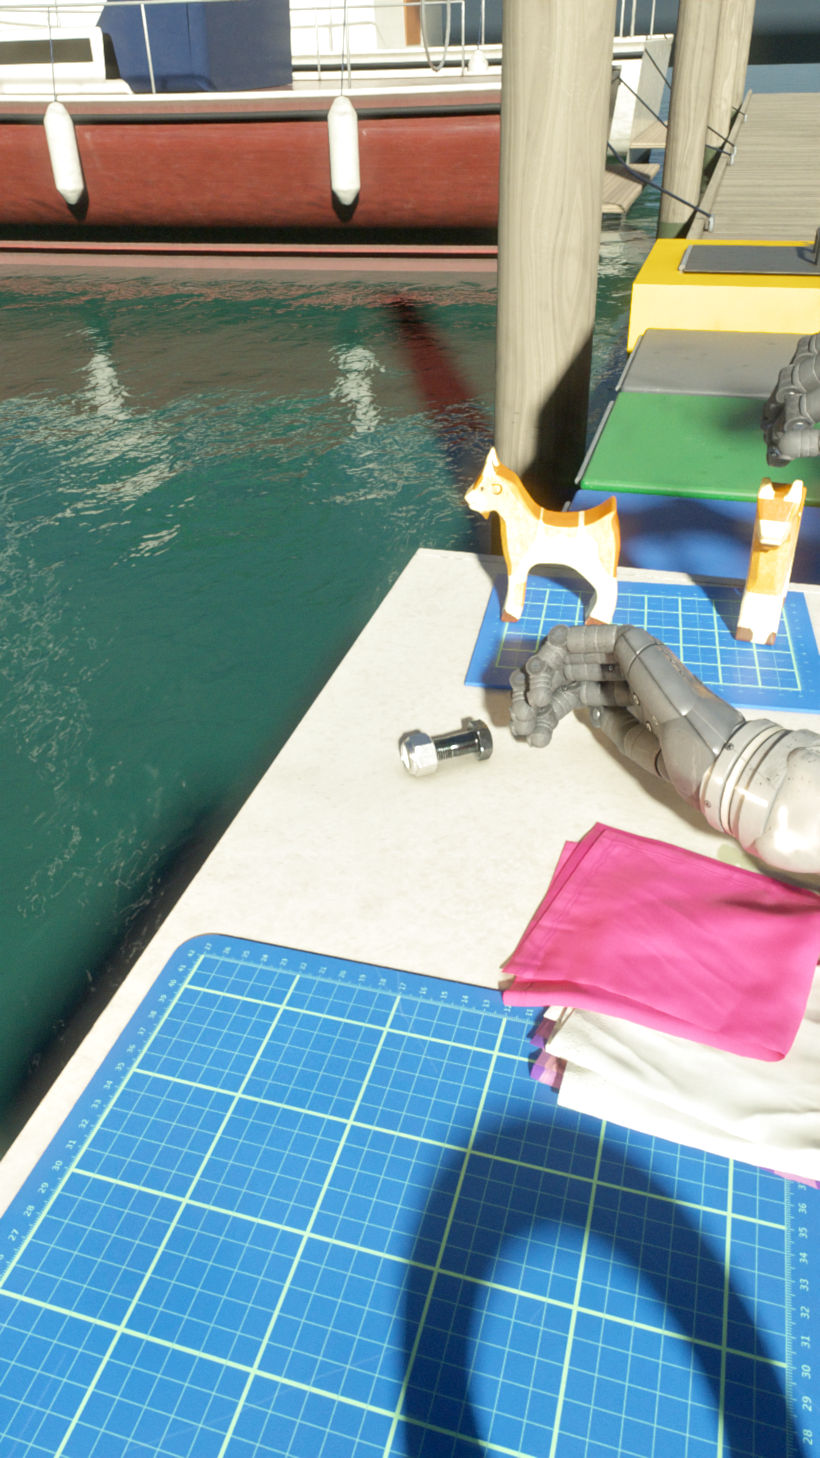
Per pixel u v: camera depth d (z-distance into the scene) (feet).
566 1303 1.203
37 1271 1.253
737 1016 1.473
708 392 5.592
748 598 2.427
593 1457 1.072
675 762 1.698
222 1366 1.157
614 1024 1.483
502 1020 1.551
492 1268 1.240
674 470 4.582
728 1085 1.393
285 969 1.649
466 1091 1.448
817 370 1.902
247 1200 1.322
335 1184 1.337
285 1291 1.224
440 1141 1.384
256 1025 1.557
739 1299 1.201
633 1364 1.146
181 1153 1.381
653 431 5.034
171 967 1.660
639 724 1.956
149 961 1.683
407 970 1.650
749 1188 1.315
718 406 5.334
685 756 1.680
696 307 6.979
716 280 7.022
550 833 1.922
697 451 4.778
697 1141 1.344
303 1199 1.321
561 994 1.526
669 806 1.978
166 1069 1.495
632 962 1.572
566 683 2.041
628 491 4.495
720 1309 1.192
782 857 1.561
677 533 4.011
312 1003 1.589
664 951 1.591
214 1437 1.098
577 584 2.760
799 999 1.490
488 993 1.595
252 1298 1.219
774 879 1.787
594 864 1.823
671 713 1.708
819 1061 1.413
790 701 2.253
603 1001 1.502
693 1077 1.404
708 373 5.846
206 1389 1.138
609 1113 1.381
